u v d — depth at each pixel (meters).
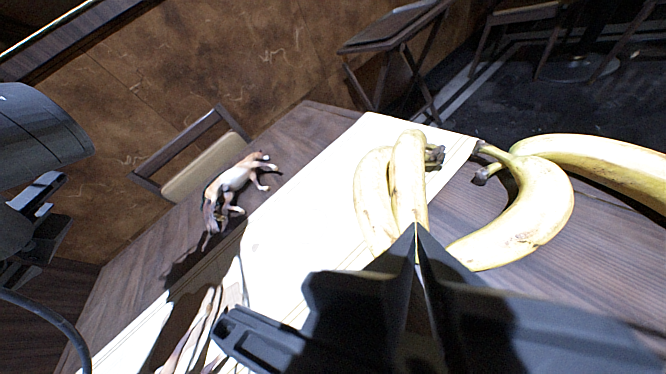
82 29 0.513
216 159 0.618
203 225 0.397
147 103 0.699
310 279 0.054
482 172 0.192
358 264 0.206
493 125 1.093
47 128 0.113
